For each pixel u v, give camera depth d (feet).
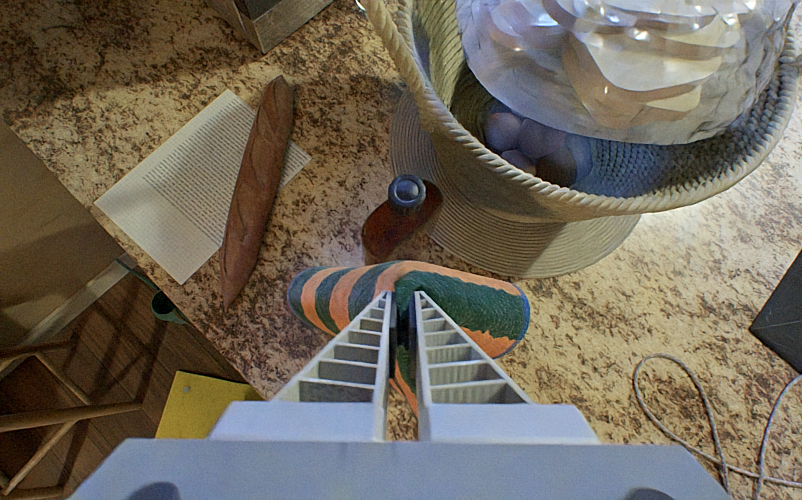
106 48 2.044
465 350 0.368
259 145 1.822
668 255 1.880
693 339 1.779
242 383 4.454
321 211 1.862
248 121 1.968
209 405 4.366
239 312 1.723
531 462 0.186
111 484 0.173
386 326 0.409
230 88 2.014
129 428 4.308
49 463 4.187
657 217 1.929
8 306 3.812
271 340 1.698
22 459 4.186
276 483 0.174
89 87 1.980
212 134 1.941
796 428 1.697
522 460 0.187
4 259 3.435
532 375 1.707
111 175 1.863
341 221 1.853
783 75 1.274
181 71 2.027
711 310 1.818
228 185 1.874
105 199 1.830
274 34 1.976
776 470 1.650
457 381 0.336
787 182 2.012
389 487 0.172
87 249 4.067
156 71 2.021
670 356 1.741
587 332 1.766
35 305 4.060
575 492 0.170
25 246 3.502
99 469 0.181
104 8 2.108
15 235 3.357
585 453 0.191
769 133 1.201
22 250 3.507
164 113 1.960
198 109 1.974
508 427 0.235
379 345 0.393
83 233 3.887
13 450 4.204
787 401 1.726
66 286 4.202
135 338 4.555
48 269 3.868
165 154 1.902
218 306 1.726
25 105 1.939
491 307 0.594
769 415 1.707
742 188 1.991
